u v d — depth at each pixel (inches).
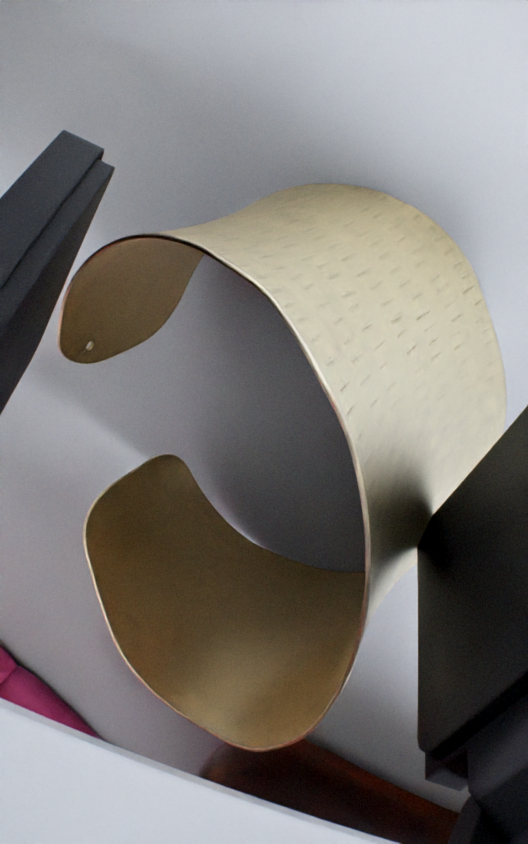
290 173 5.20
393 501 4.02
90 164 3.58
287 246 4.03
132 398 6.13
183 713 4.77
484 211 4.92
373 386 3.84
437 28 4.60
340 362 3.60
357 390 3.66
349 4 4.70
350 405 3.53
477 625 3.87
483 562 4.09
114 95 5.34
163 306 5.34
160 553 5.55
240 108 5.13
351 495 5.89
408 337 4.33
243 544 6.13
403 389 4.17
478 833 3.33
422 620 4.40
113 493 5.33
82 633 7.15
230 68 5.05
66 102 5.45
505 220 4.90
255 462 6.02
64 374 6.24
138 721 7.35
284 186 5.24
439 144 4.86
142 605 5.28
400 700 6.41
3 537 7.02
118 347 5.08
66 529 6.77
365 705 6.52
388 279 4.39
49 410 6.40
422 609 4.46
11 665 7.40
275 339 5.64
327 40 4.82
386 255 4.52
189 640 5.25
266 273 3.61
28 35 5.35
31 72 5.44
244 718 4.65
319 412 5.73
